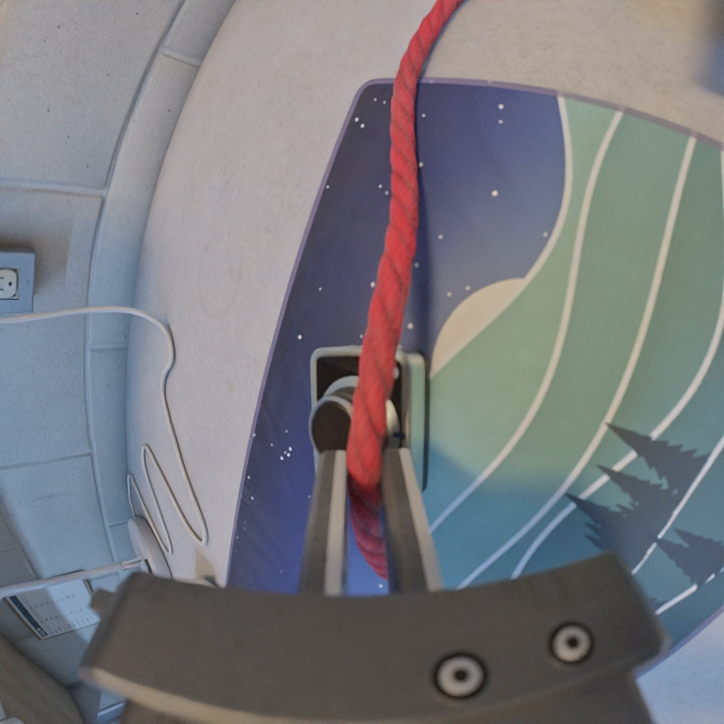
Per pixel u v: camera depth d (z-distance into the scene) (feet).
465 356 0.417
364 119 0.490
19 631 1.102
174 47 0.853
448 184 0.415
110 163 0.961
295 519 0.638
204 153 0.859
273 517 0.685
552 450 0.353
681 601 0.227
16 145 0.616
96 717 1.474
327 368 0.479
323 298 0.557
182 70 0.939
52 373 1.111
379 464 0.324
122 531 1.753
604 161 0.291
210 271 0.810
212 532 0.922
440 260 0.431
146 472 1.306
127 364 1.388
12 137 0.588
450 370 0.430
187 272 0.902
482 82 0.366
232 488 0.802
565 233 0.332
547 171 0.335
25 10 0.354
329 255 0.546
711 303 0.234
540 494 0.360
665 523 0.261
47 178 0.780
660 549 0.260
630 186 0.278
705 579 0.212
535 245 0.355
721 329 0.228
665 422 0.271
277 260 0.640
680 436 0.259
